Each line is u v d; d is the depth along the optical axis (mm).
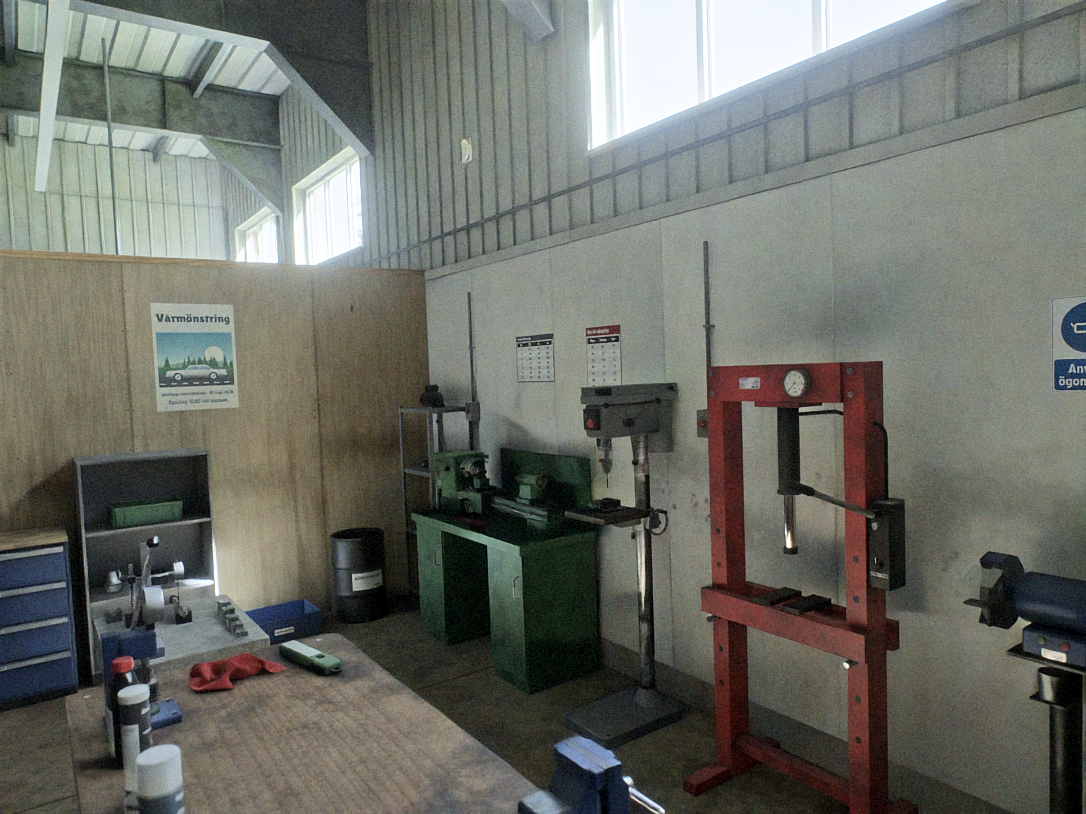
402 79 6027
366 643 4808
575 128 4255
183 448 4877
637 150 3831
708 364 3473
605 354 4128
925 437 2698
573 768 1297
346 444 5538
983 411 2529
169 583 4626
